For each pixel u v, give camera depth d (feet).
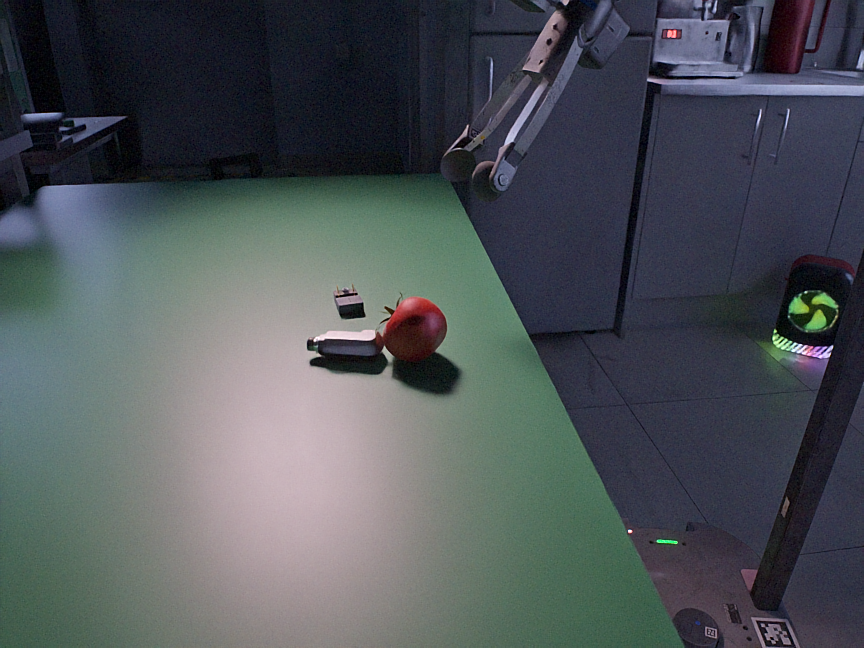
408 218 3.367
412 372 1.963
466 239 3.067
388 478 1.524
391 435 1.677
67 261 2.821
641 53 5.748
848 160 6.561
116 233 3.167
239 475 1.532
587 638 1.132
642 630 1.146
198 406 1.796
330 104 14.233
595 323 7.001
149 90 14.218
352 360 2.011
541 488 1.492
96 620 1.160
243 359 2.035
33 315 2.324
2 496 1.456
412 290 2.523
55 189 3.956
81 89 13.447
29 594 1.209
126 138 14.622
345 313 2.321
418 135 11.600
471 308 2.374
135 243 3.030
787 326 6.825
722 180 6.498
